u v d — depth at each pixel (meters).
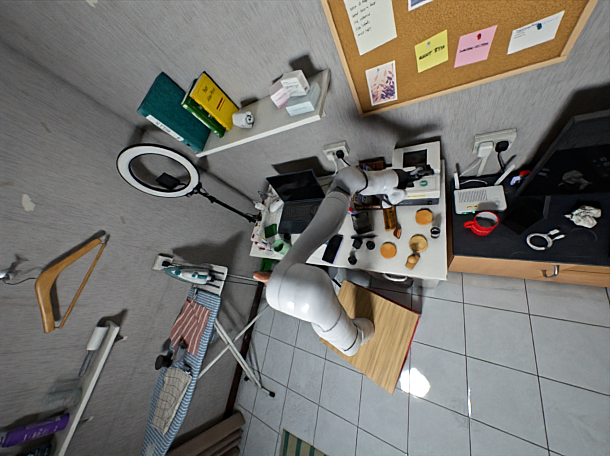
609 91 0.580
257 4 0.547
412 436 1.164
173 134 0.849
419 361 1.269
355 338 0.582
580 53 0.516
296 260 0.390
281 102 0.712
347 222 1.039
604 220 0.738
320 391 1.484
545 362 1.025
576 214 0.752
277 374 1.690
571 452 0.899
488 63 0.564
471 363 1.153
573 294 1.059
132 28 0.668
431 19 0.501
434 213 0.849
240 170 1.446
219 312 1.668
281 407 1.579
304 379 1.569
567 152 0.595
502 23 0.484
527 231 0.831
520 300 1.147
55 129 0.928
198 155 0.959
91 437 1.033
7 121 0.822
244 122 0.744
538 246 0.799
